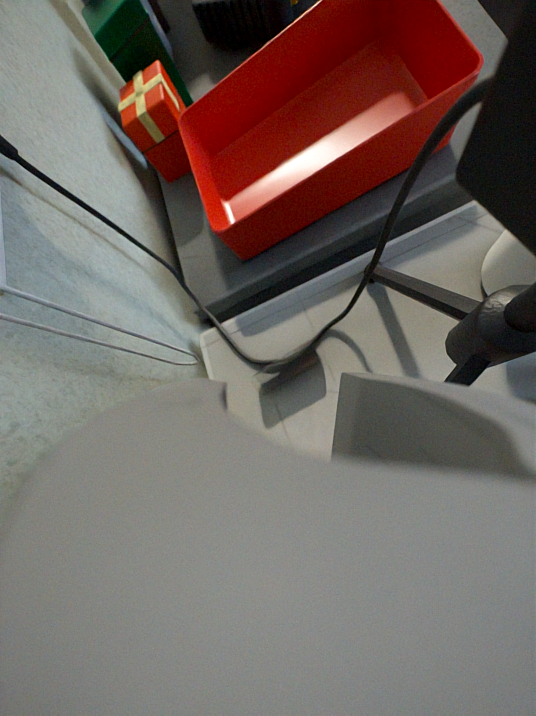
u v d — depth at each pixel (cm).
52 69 22.4
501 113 5.2
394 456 6.8
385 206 21.7
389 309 20.6
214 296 26.4
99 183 22.9
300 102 25.4
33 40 21.4
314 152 24.2
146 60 25.8
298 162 24.7
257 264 25.2
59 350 14.3
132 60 25.4
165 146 26.7
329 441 20.9
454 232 19.7
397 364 19.9
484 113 5.5
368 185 21.4
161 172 29.1
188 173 29.8
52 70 22.4
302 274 28.2
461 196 24.0
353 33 22.4
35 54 21.1
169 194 30.4
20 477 10.8
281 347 23.3
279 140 25.7
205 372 28.5
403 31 20.7
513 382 17.3
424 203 21.9
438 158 20.7
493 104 5.3
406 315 20.1
